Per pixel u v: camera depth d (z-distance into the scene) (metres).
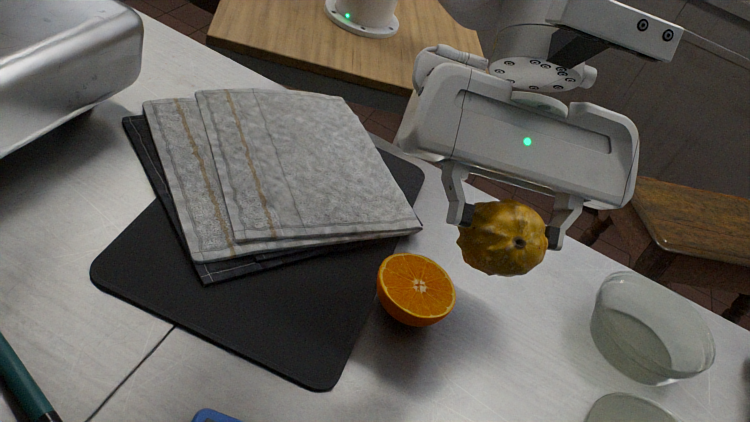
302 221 0.580
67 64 0.523
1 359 0.409
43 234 0.506
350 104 2.499
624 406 0.557
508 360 0.556
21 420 0.398
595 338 0.610
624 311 0.653
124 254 0.511
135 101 0.664
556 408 0.533
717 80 1.979
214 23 0.879
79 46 0.532
